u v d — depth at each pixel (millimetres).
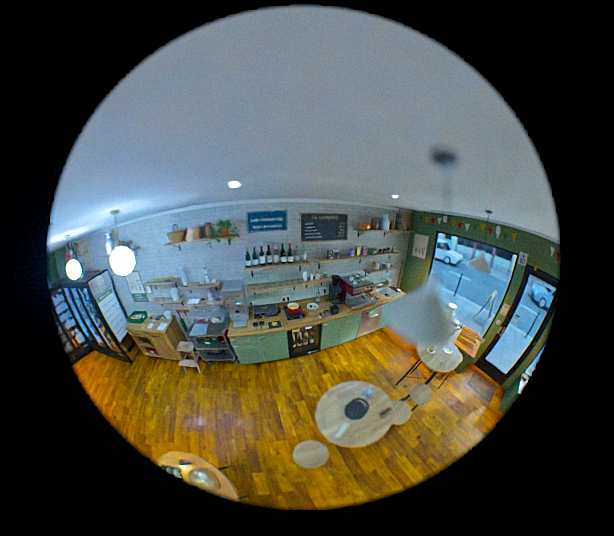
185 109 128
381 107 168
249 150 406
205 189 903
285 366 2236
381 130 256
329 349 2624
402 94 112
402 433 744
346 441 529
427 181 579
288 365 2260
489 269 699
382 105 161
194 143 268
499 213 553
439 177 461
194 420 884
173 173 429
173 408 906
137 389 802
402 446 539
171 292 1801
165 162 307
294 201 2182
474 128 88
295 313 2350
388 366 2017
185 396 1219
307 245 2479
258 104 180
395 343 2525
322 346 2492
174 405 966
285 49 57
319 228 2446
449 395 958
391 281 3213
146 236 1572
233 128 253
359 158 482
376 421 657
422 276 2919
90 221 397
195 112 149
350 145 378
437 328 317
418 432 644
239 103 165
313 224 2395
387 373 1877
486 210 668
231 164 513
